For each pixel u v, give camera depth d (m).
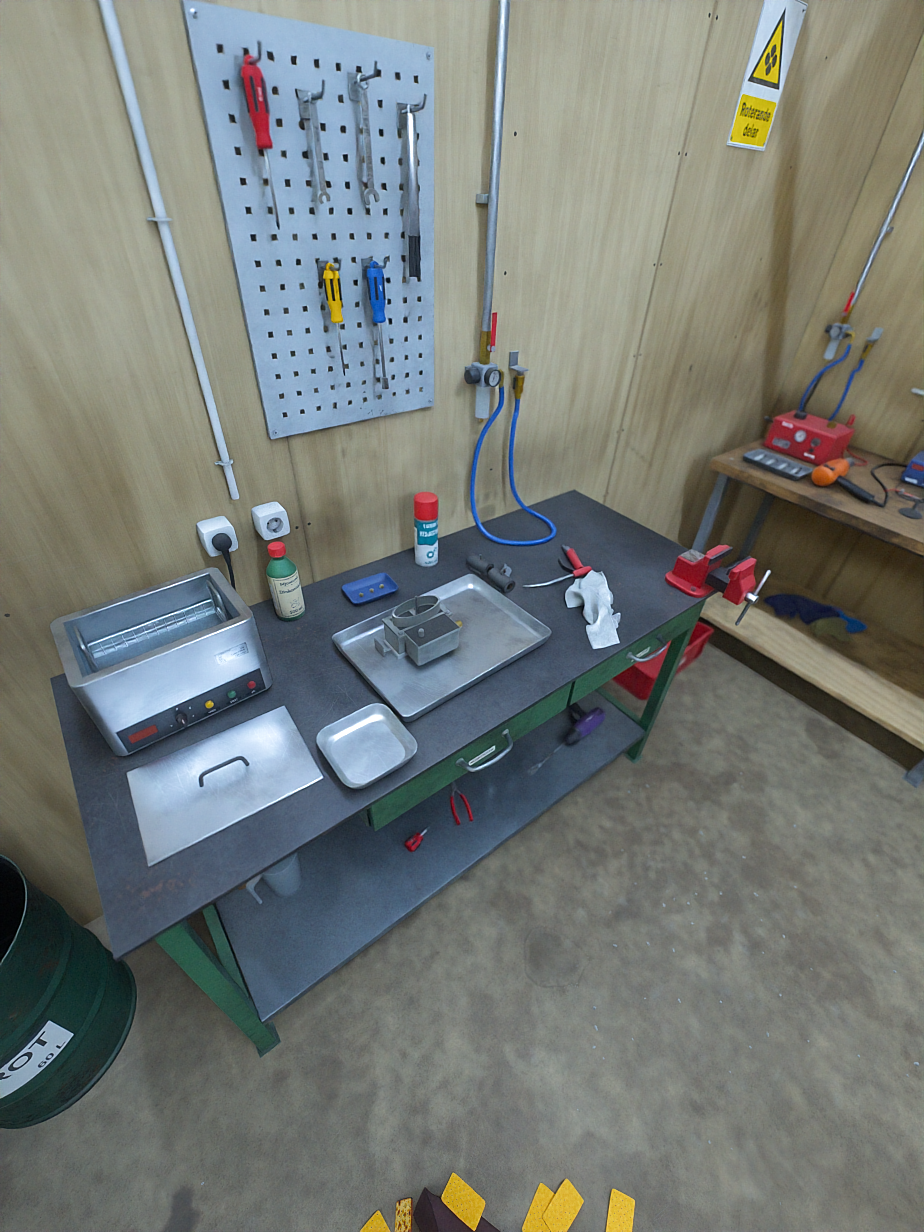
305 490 1.235
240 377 1.020
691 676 2.440
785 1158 1.220
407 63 0.900
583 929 1.590
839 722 2.260
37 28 0.656
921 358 2.038
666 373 1.853
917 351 2.040
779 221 1.788
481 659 1.185
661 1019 1.423
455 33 0.933
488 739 1.138
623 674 2.338
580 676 1.173
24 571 0.969
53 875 1.376
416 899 1.459
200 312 0.924
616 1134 1.243
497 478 1.611
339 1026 1.384
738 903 1.665
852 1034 1.410
